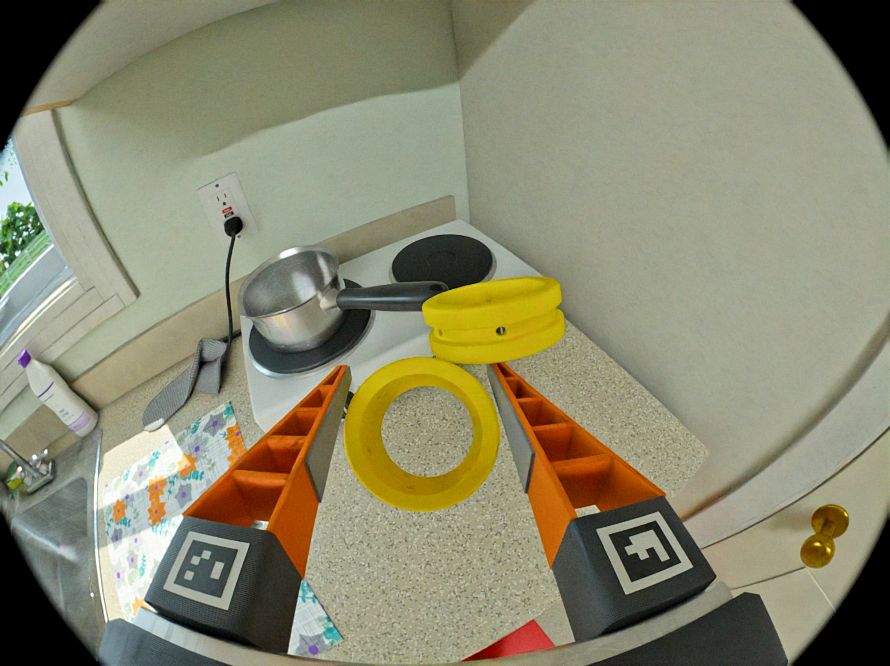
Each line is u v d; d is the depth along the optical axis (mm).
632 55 238
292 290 468
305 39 347
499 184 565
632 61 243
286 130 427
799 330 208
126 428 420
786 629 198
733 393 309
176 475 362
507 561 286
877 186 83
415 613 255
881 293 109
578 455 83
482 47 409
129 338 451
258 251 522
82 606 250
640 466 333
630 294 416
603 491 73
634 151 309
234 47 300
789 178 166
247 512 68
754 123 172
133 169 318
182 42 249
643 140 291
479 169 595
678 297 345
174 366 518
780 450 253
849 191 113
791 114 133
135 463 371
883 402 111
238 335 552
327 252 422
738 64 150
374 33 387
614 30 234
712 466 367
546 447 86
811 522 200
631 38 225
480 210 661
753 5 95
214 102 338
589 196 403
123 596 215
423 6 384
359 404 110
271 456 81
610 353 501
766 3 82
